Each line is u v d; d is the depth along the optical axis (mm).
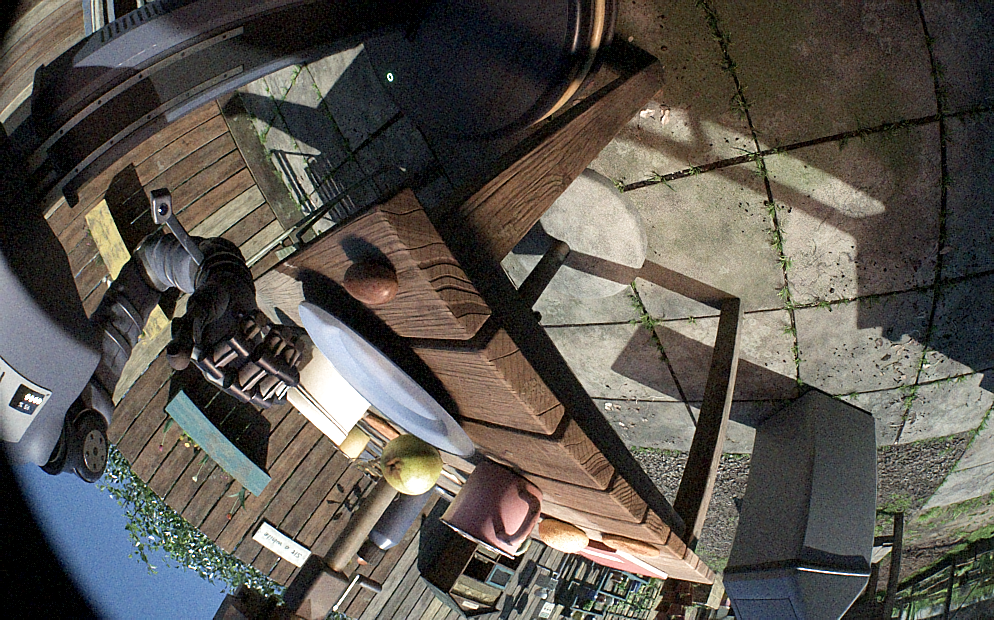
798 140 693
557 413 224
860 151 636
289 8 329
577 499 298
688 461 652
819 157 689
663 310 1130
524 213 302
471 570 2034
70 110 92
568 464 240
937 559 1687
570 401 336
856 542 643
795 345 1003
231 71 308
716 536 2388
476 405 236
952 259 629
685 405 1389
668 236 970
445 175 1179
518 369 204
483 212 265
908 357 828
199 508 892
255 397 162
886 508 1341
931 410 880
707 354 1165
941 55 432
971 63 396
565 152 366
